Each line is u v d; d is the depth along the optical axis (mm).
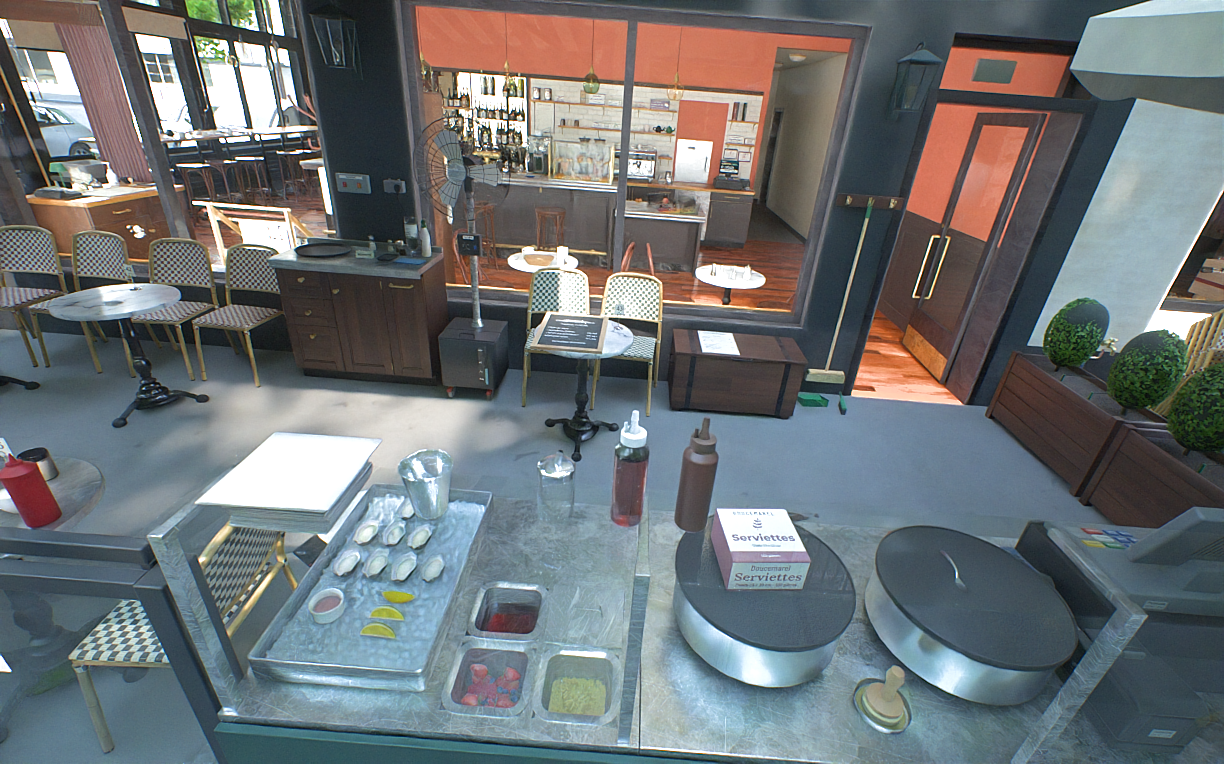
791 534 1206
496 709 1064
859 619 1320
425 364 3915
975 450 3783
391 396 3892
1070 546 953
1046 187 3685
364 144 3678
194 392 3756
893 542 1341
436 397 3924
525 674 1186
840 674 1185
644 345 3881
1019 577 1264
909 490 3314
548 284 4000
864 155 3590
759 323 4175
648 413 3870
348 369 3958
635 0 3252
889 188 3677
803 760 1022
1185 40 994
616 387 4255
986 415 4238
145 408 3454
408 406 3786
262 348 4416
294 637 1166
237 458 3142
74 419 3375
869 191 3691
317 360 3937
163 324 4146
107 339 4390
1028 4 3188
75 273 4045
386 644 1166
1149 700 1031
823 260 3916
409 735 1031
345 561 1293
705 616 1104
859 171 3636
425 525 1414
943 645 1107
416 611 1245
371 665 1121
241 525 841
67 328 4401
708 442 834
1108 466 3155
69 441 3176
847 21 3259
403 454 3286
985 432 4020
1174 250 3790
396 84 3506
